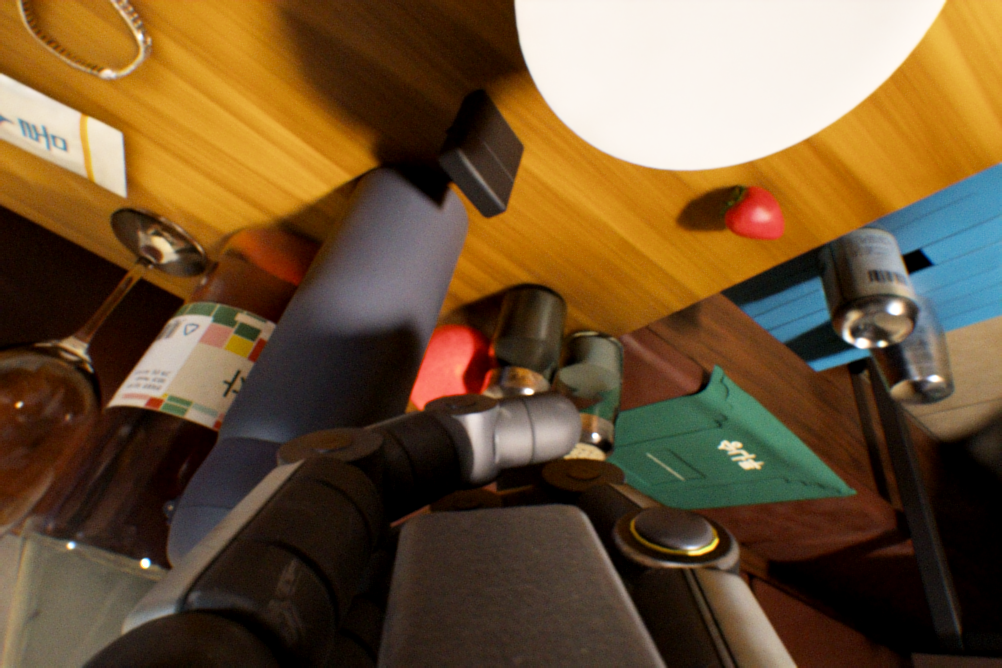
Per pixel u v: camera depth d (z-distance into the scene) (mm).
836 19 103
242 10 241
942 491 1448
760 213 243
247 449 191
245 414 200
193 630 60
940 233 525
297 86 266
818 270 593
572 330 375
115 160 328
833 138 229
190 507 181
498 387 300
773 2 103
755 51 110
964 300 583
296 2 232
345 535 90
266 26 244
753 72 114
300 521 85
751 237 251
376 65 248
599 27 113
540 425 147
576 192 280
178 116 298
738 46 110
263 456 188
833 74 110
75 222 401
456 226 290
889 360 569
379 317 231
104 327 701
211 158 318
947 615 976
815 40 106
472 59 236
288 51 252
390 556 126
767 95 117
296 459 110
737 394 893
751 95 117
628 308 344
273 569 73
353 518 95
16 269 669
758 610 104
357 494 101
